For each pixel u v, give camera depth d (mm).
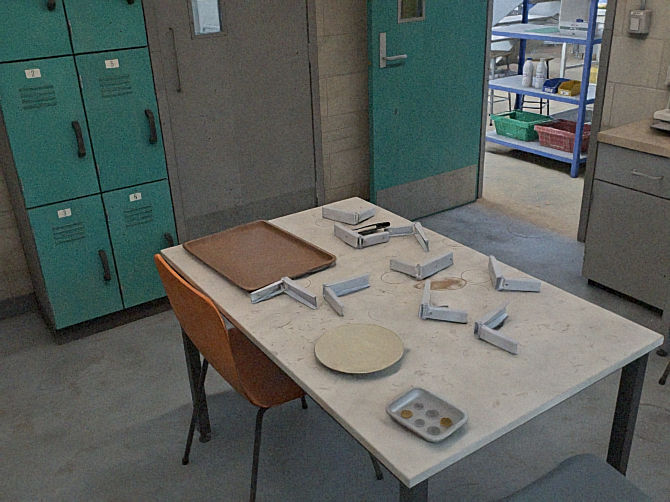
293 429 2363
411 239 2034
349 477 2138
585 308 1614
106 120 2693
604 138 2898
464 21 3789
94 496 2107
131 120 2750
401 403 1293
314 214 2258
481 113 4179
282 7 3459
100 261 2876
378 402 1313
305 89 3699
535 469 2138
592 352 1442
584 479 1483
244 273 1858
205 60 3319
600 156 2953
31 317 3183
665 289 2858
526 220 4039
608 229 3019
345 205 2325
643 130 2915
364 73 3883
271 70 3543
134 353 2858
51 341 2975
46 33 2466
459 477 2119
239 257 1957
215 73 3372
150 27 3106
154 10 3101
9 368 2790
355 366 1422
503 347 1459
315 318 1622
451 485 2089
